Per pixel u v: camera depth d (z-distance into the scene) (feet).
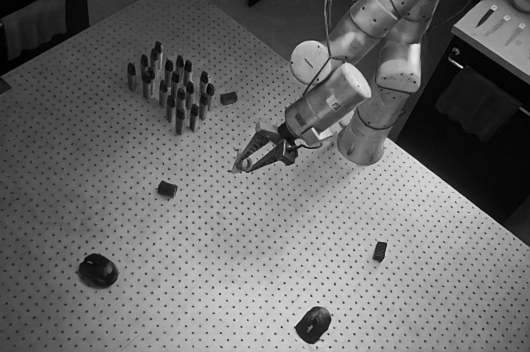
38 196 5.735
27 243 5.468
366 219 6.184
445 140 9.358
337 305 5.626
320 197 6.238
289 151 4.888
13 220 5.565
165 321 5.287
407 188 6.477
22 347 4.981
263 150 6.443
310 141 4.822
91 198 5.813
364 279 5.847
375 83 5.738
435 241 6.174
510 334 5.749
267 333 5.375
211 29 7.282
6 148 5.958
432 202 6.430
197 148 6.321
